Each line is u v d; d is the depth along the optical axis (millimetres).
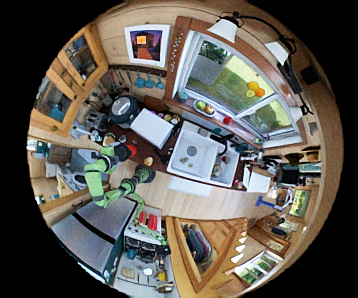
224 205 1956
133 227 787
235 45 160
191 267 405
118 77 462
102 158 243
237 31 95
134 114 654
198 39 239
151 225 932
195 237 1113
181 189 1754
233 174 1036
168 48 263
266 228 1724
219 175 1121
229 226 1498
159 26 122
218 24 65
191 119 961
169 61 336
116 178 1468
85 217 362
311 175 395
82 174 1036
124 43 191
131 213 1078
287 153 695
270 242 876
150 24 106
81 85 206
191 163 1127
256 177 1207
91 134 632
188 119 976
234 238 1041
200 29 134
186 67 440
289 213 1940
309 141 285
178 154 1102
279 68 131
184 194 1766
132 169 1582
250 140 868
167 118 843
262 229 1722
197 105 706
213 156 997
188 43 245
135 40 183
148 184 1624
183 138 1135
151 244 675
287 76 130
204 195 1855
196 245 939
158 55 298
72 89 155
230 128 808
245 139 847
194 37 219
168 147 896
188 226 1555
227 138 851
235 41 141
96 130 702
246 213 2129
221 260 501
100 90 588
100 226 425
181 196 1746
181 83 598
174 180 1744
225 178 1137
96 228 358
